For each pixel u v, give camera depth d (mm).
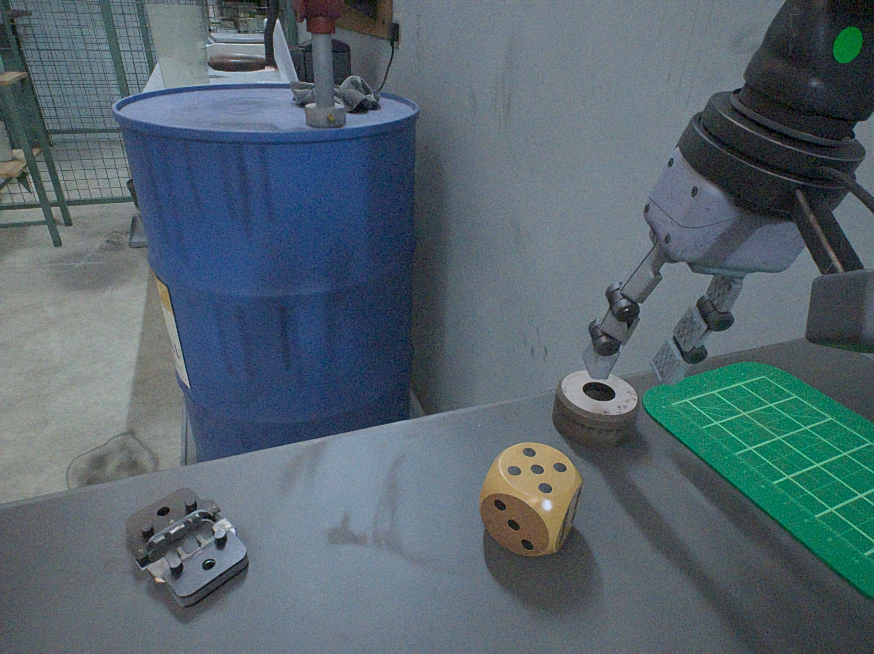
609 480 313
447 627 235
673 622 241
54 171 2779
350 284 1057
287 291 1011
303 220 959
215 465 311
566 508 249
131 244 2695
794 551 276
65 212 2884
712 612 246
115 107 992
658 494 305
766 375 406
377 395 1241
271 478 304
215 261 986
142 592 244
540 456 269
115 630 229
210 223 950
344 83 1109
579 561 266
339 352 1123
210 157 891
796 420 362
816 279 191
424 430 343
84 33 4215
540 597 249
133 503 286
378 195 1027
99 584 246
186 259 1006
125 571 252
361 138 948
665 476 317
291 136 880
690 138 236
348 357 1141
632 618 242
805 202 208
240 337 1061
